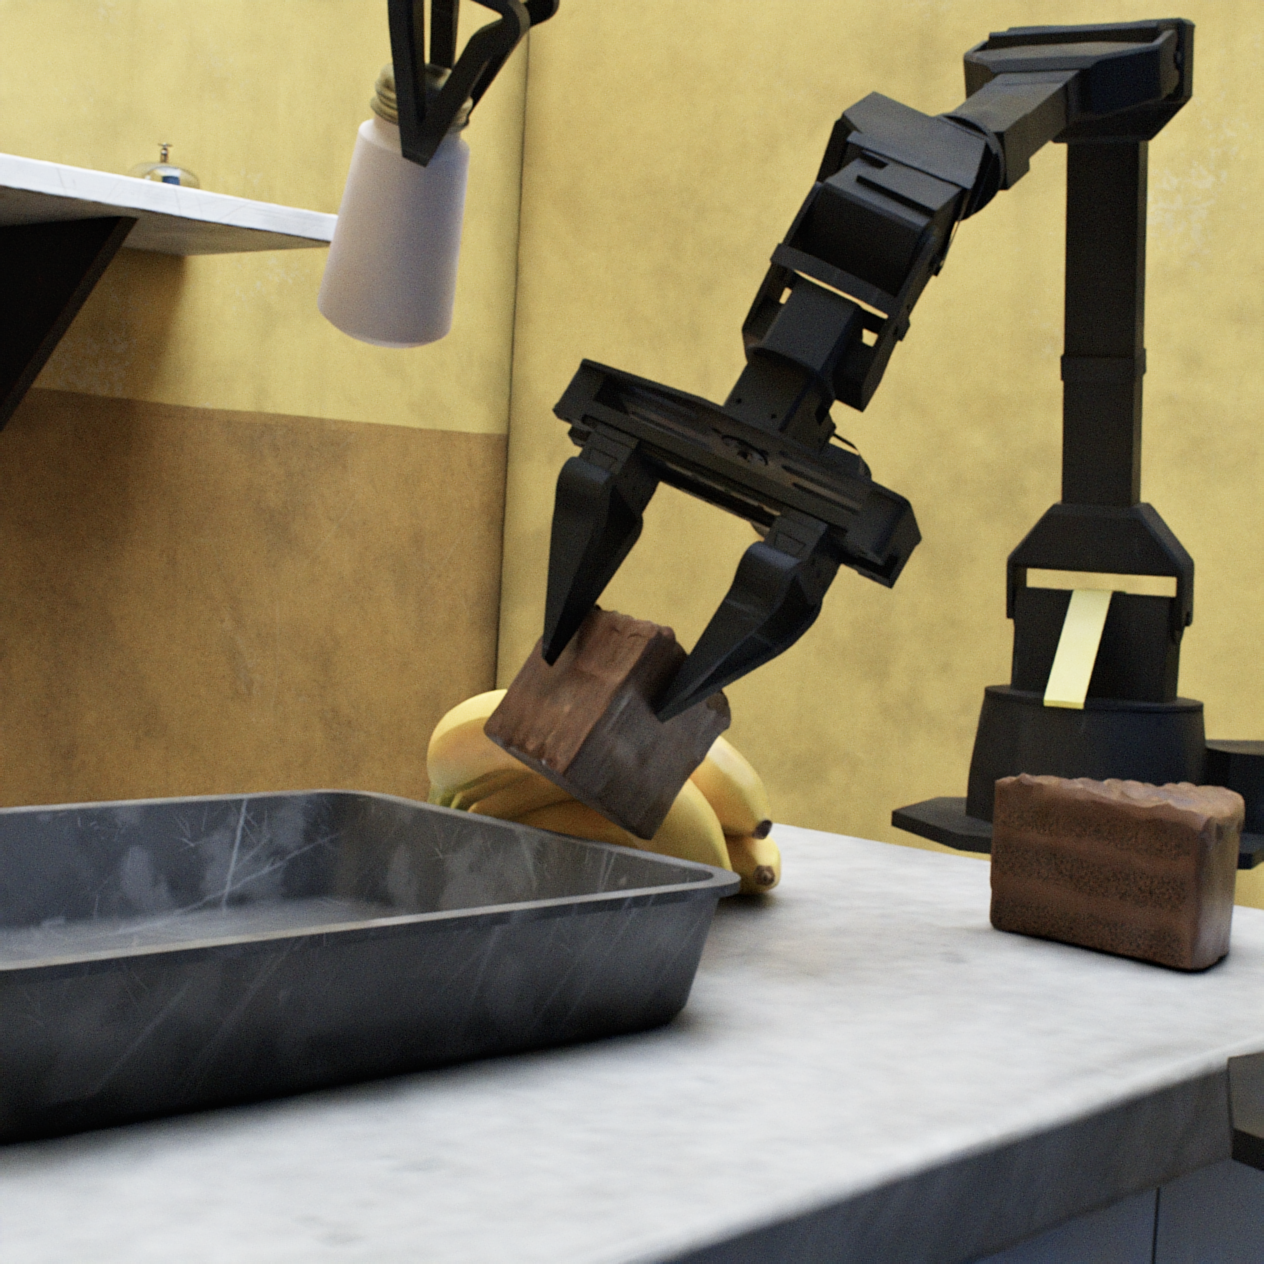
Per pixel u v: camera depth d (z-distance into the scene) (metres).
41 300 1.828
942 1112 0.626
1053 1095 0.652
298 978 0.593
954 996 0.783
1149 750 1.148
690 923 0.703
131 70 1.971
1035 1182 0.629
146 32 1.980
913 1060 0.685
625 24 2.246
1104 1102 0.659
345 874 0.864
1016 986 0.806
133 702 2.028
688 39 2.187
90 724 1.994
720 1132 0.593
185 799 0.826
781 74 2.106
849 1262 0.560
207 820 0.829
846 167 0.855
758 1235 0.529
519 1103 0.610
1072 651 1.168
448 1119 0.590
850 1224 0.559
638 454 0.830
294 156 2.119
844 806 2.058
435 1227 0.502
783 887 0.996
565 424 2.308
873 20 2.031
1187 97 1.103
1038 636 1.202
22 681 1.936
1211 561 1.799
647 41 2.225
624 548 0.849
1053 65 1.031
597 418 0.833
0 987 0.529
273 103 2.095
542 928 0.655
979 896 1.001
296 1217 0.503
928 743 1.993
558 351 2.315
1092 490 1.180
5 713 1.925
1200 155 1.804
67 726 1.975
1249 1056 0.676
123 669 2.016
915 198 0.841
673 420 0.849
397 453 2.252
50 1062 0.544
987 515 1.948
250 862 0.841
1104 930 0.875
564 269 2.308
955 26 1.969
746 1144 0.583
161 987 0.562
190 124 2.024
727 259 2.154
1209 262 1.799
